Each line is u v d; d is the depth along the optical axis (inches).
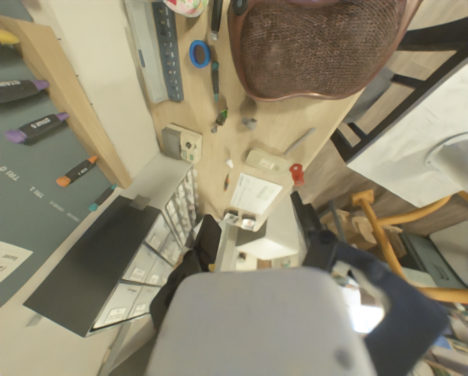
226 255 63.58
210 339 2.01
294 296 2.07
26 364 8.78
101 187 12.26
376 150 14.01
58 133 7.96
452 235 56.46
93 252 11.03
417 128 11.38
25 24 4.66
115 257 11.19
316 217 3.54
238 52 8.65
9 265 6.69
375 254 61.55
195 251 4.57
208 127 16.59
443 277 50.08
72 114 7.56
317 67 7.84
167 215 18.29
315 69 7.99
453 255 54.69
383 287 1.97
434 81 9.43
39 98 6.58
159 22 9.48
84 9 7.55
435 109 9.99
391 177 15.72
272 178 20.10
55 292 8.68
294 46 7.47
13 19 4.73
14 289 7.06
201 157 20.52
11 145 5.97
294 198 4.04
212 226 5.40
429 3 21.31
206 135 17.50
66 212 9.58
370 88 26.78
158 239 15.81
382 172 15.61
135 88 13.70
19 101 5.86
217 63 11.29
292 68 8.20
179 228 22.74
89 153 10.27
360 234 61.63
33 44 4.99
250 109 13.91
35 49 5.10
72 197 9.82
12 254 6.75
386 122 12.84
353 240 64.15
